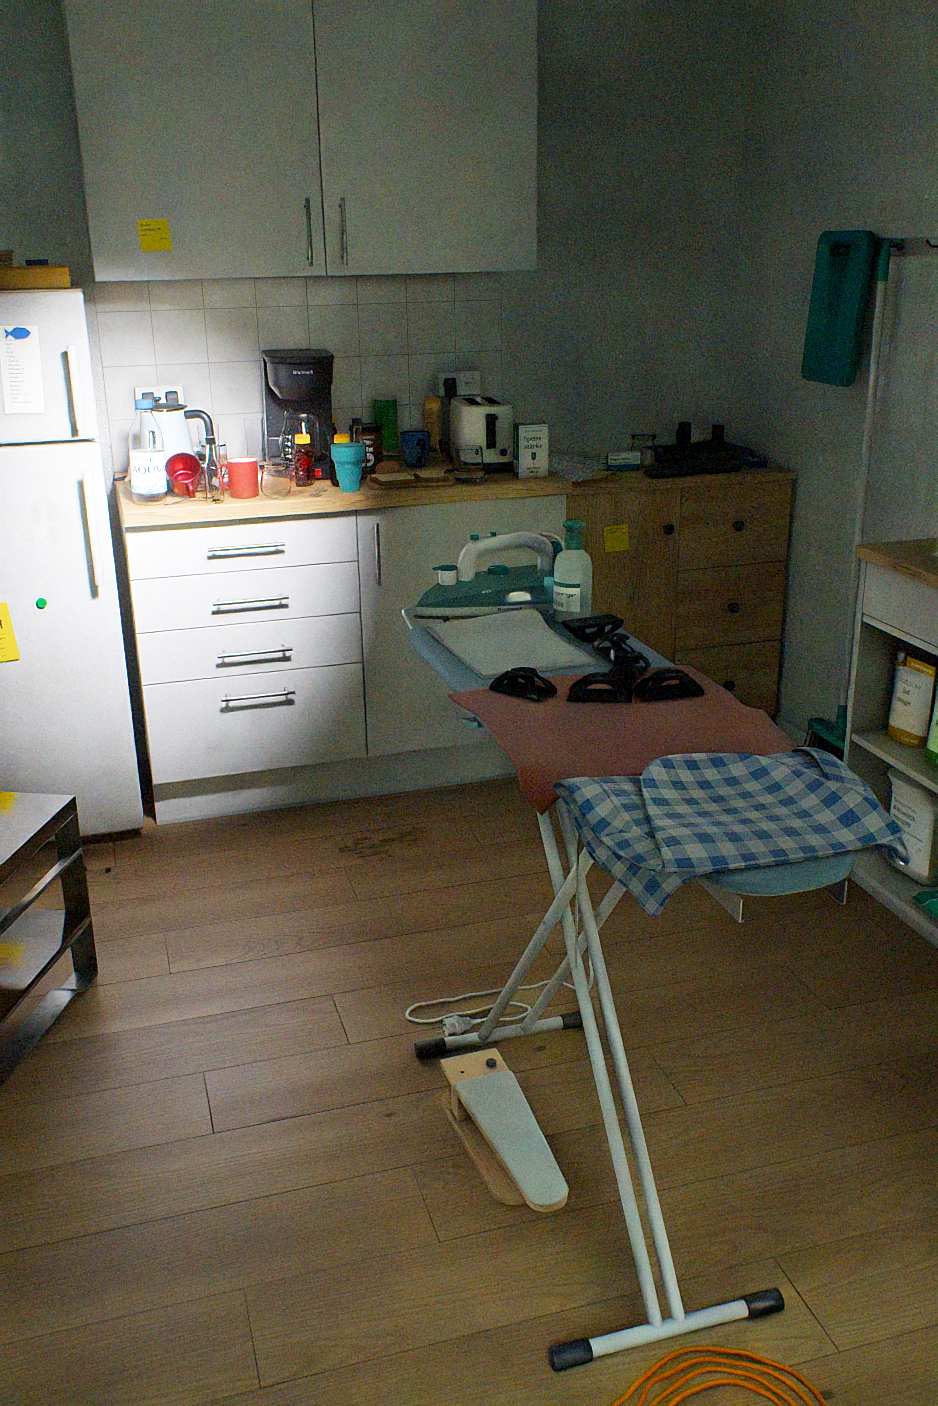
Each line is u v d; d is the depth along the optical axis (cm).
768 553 391.1
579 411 407.9
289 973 283.9
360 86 327.2
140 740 401.7
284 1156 227.1
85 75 308.6
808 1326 189.9
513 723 177.6
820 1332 188.9
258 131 323.7
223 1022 266.4
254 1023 265.9
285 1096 243.0
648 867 135.6
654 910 135.5
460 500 341.0
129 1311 194.7
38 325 297.0
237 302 366.4
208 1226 211.3
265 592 338.0
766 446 402.5
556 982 233.4
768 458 402.2
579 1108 238.2
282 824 356.5
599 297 397.5
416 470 367.1
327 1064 252.2
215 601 334.9
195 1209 215.0
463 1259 203.5
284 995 275.6
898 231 326.8
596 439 412.7
